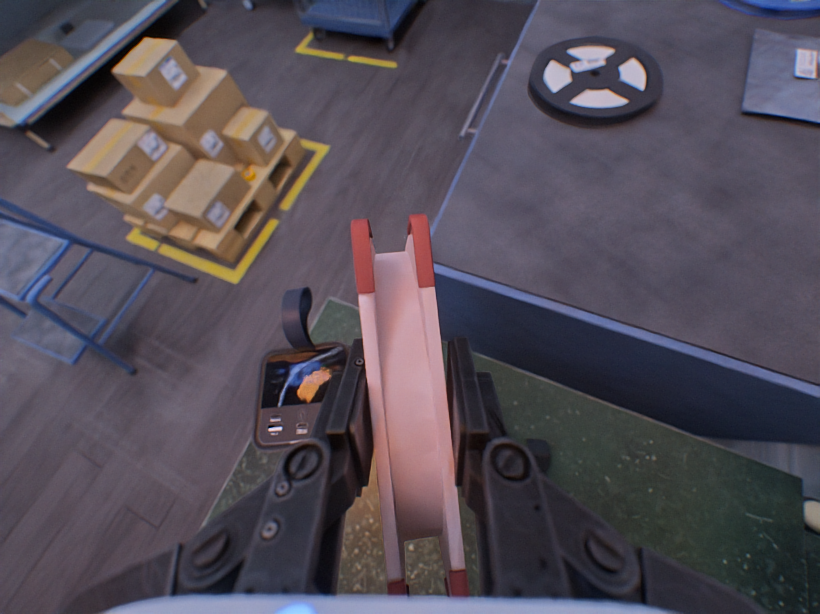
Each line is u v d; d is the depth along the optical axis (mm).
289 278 1453
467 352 97
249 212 1616
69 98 2251
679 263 303
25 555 1098
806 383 254
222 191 1370
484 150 387
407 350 98
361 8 2053
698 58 416
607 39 425
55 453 1232
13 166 1996
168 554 61
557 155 372
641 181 346
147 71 1222
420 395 94
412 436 92
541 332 362
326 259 1476
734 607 52
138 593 56
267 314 1388
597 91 390
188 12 2602
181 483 1143
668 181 342
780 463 380
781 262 293
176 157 1382
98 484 1169
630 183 346
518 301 312
